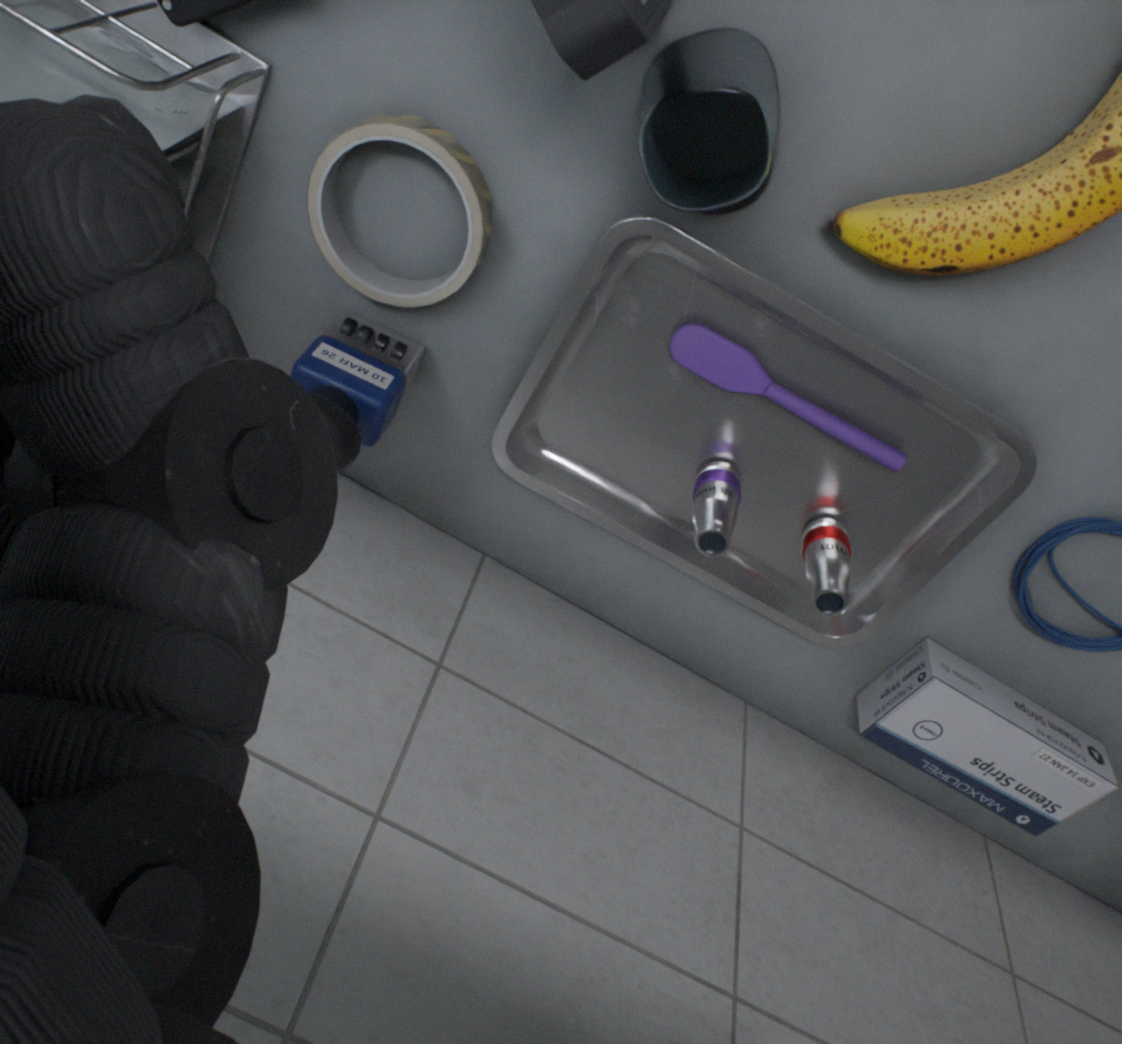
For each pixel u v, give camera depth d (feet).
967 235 1.325
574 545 1.907
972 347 1.523
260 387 0.192
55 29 1.245
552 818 1.596
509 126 1.465
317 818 1.389
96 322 0.166
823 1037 1.567
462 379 1.738
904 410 1.603
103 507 0.174
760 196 1.453
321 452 0.206
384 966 1.292
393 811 1.458
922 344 1.536
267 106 1.519
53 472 0.181
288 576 0.195
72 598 0.167
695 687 2.007
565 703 1.790
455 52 1.419
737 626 1.946
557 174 1.493
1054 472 1.619
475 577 1.902
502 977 1.364
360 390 1.530
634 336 1.620
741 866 1.731
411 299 1.596
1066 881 2.191
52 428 0.172
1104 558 1.694
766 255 1.502
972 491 1.647
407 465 1.873
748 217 1.474
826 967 1.670
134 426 0.173
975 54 1.292
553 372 1.675
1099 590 1.734
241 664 0.182
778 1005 1.566
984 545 1.726
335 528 1.802
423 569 1.844
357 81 1.470
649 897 1.585
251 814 1.344
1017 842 2.149
